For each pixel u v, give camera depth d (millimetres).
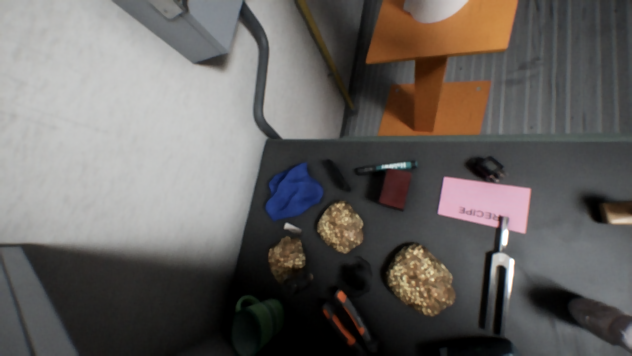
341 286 459
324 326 458
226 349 565
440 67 704
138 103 401
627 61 868
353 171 507
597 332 254
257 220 622
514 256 339
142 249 430
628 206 286
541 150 353
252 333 482
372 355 402
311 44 934
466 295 356
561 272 312
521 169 359
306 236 530
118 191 387
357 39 1470
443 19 537
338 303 433
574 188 325
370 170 469
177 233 488
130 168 399
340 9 1172
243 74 613
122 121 383
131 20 382
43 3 298
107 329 395
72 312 352
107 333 396
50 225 322
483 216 367
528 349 311
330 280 474
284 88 791
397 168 444
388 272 401
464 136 447
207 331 592
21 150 293
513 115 1006
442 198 402
